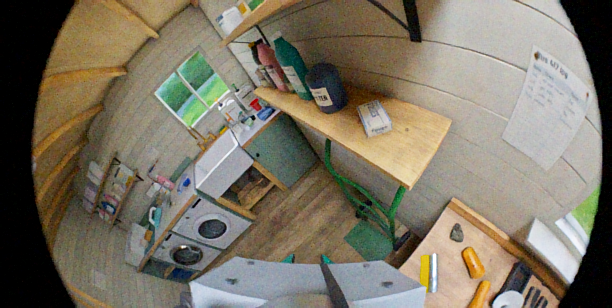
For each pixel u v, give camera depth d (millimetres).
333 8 326
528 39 66
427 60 265
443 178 480
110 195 1017
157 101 1182
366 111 397
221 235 1679
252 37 809
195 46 1190
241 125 1620
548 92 74
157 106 1199
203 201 1411
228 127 1723
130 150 1126
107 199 933
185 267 1543
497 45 124
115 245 909
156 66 1024
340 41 411
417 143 322
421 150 309
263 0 298
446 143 376
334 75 408
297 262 1473
